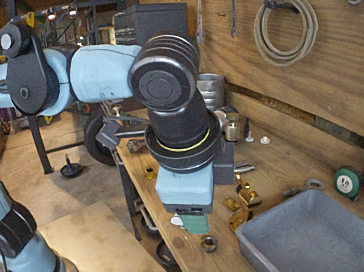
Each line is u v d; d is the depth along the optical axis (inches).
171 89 6.36
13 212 13.27
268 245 17.78
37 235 15.28
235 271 16.12
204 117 7.93
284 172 26.67
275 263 16.14
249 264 16.53
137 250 22.19
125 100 53.13
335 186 22.33
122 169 50.74
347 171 20.76
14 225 12.78
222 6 37.31
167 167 8.85
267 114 35.40
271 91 33.29
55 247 22.23
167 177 8.93
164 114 7.22
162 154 8.22
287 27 26.91
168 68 5.95
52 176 90.43
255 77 35.61
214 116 8.98
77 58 6.61
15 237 12.50
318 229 18.41
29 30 5.45
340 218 17.59
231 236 19.23
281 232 18.81
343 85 22.26
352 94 21.49
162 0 72.31
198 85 40.76
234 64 39.44
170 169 8.86
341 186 21.62
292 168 27.23
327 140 26.23
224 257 17.38
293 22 25.75
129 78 6.38
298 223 19.42
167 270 42.74
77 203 75.51
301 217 20.01
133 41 52.61
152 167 29.49
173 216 21.28
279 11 27.08
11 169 96.46
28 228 13.75
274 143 32.97
